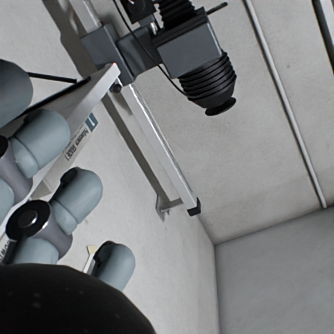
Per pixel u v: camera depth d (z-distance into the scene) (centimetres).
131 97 108.3
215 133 153.7
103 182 96.1
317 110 146.2
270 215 170.6
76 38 117.6
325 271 138.1
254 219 172.2
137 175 120.8
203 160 159.9
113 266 12.6
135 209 108.6
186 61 97.0
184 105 149.1
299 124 149.4
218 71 100.1
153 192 128.8
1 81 9.6
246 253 165.5
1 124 9.9
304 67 138.9
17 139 11.5
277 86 142.9
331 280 133.7
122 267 12.7
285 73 140.4
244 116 149.4
